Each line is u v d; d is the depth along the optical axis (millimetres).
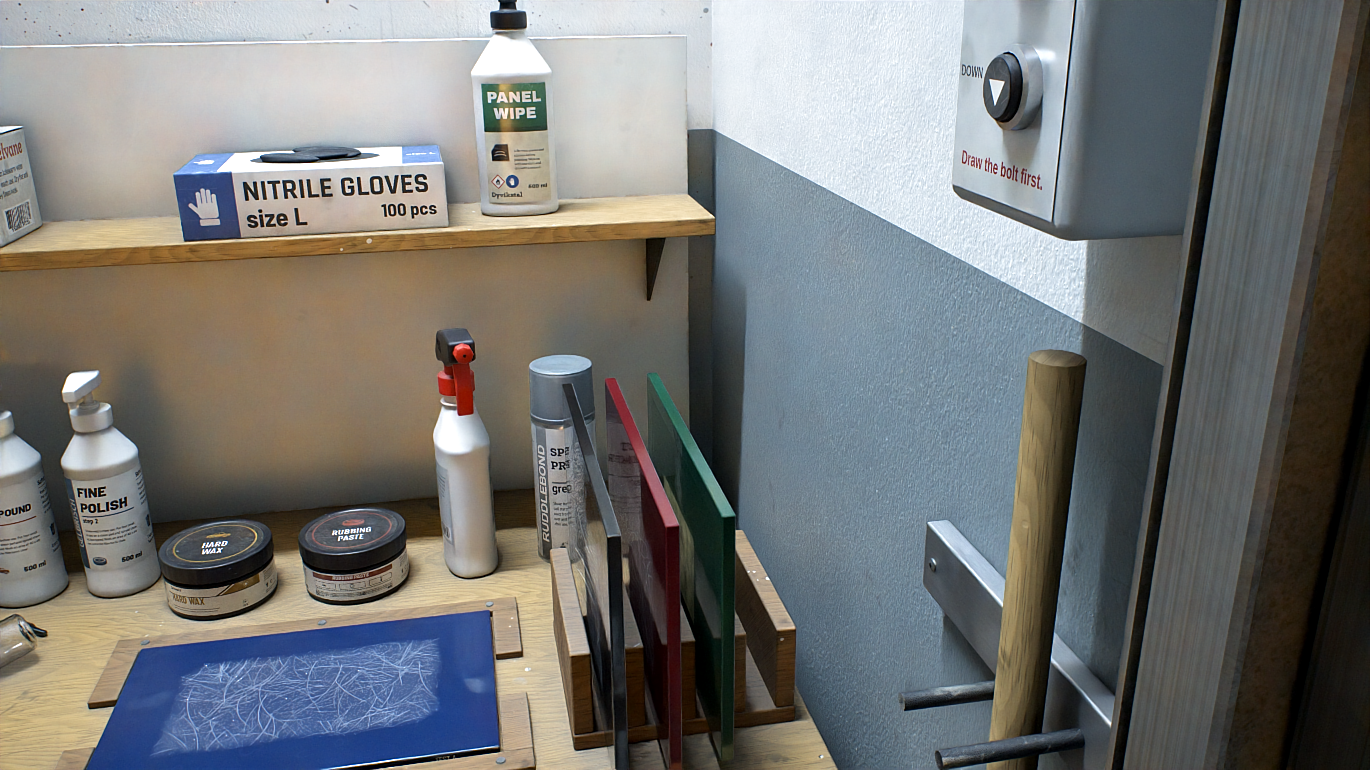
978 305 614
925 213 675
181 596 1015
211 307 1144
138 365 1149
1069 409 461
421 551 1143
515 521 1206
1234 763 328
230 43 1066
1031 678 505
